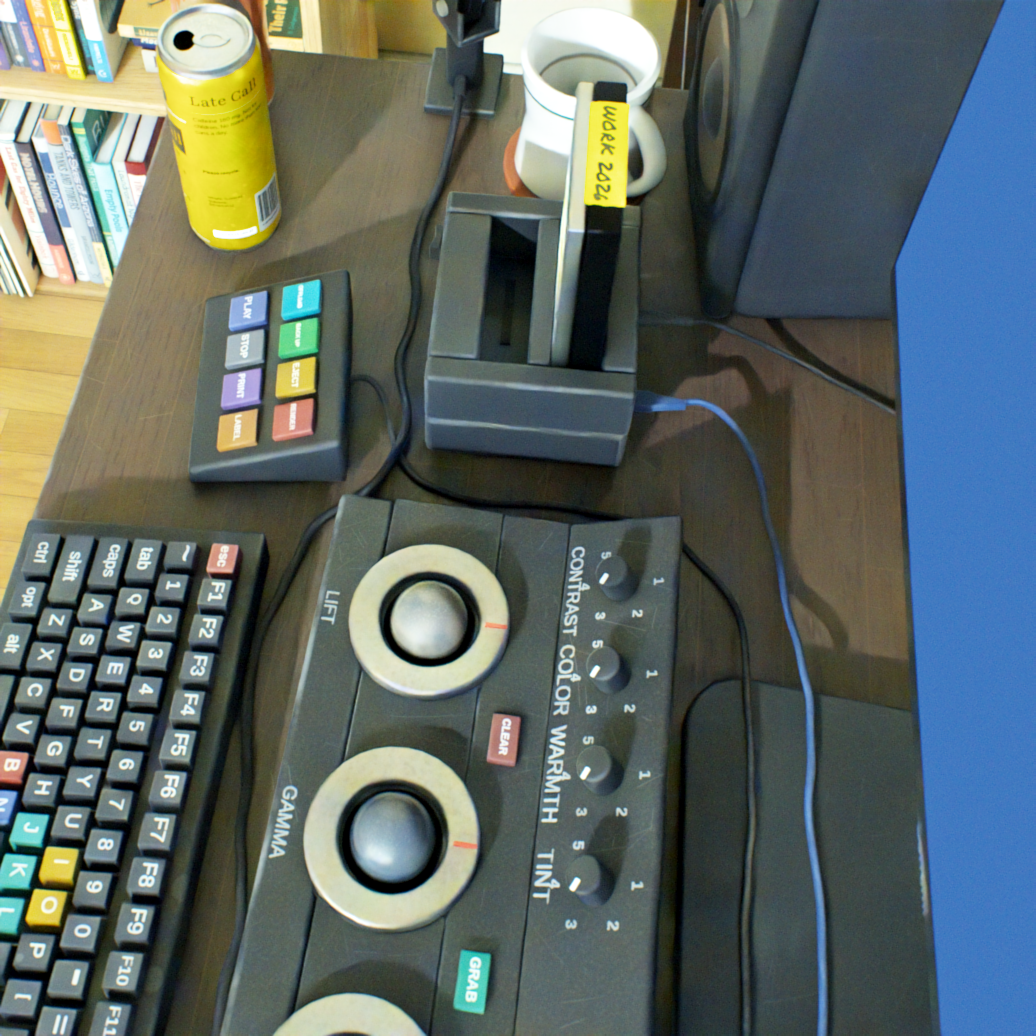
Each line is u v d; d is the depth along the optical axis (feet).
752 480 2.753
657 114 3.280
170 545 2.549
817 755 2.405
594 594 2.467
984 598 1.778
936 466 2.053
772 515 2.712
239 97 2.683
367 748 2.342
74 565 2.546
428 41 6.103
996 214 1.907
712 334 2.942
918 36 2.332
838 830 2.338
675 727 2.483
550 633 2.454
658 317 2.864
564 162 3.004
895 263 2.453
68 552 2.562
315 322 2.775
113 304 2.972
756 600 2.615
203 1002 2.240
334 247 3.060
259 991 2.142
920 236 2.297
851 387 2.859
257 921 2.195
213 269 3.025
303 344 2.755
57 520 2.643
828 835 2.333
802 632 2.582
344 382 2.704
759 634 2.579
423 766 2.298
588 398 2.566
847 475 2.761
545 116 2.926
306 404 2.675
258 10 3.019
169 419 2.819
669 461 2.775
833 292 2.863
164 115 5.113
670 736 2.281
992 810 1.676
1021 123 1.849
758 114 2.483
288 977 2.153
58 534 2.623
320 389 2.700
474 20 3.147
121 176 5.497
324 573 2.519
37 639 2.509
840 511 2.718
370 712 2.375
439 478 2.750
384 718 2.369
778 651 2.562
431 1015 2.128
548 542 2.549
